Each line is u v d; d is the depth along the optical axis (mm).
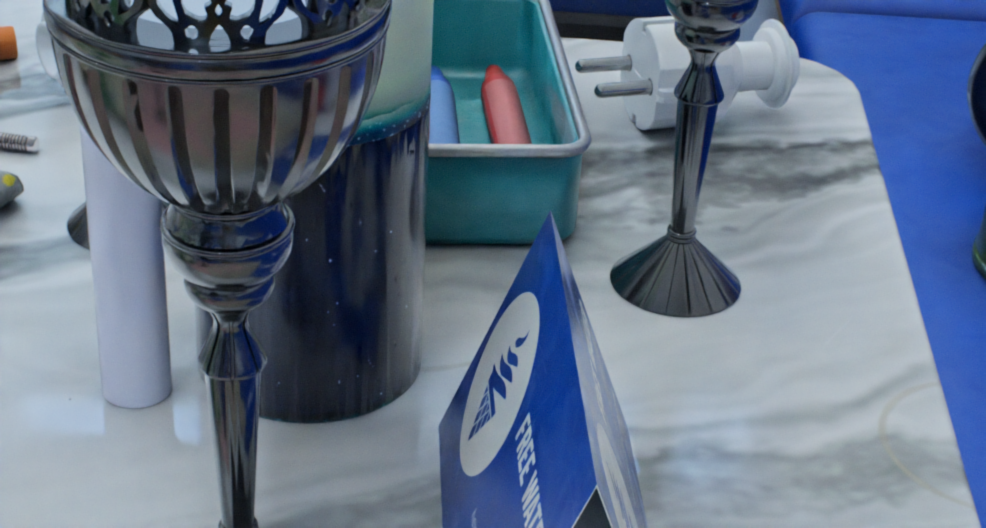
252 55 265
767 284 478
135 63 265
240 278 306
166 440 401
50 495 381
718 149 550
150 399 411
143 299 396
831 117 575
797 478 401
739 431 416
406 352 417
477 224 482
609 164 536
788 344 451
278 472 393
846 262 491
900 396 433
